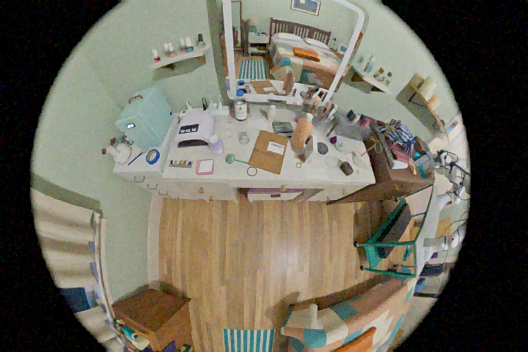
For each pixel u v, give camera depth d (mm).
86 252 252
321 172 602
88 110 308
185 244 1154
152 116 513
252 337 786
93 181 447
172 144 652
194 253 1129
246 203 1306
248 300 977
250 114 719
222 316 895
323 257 1115
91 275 227
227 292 1004
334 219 1246
